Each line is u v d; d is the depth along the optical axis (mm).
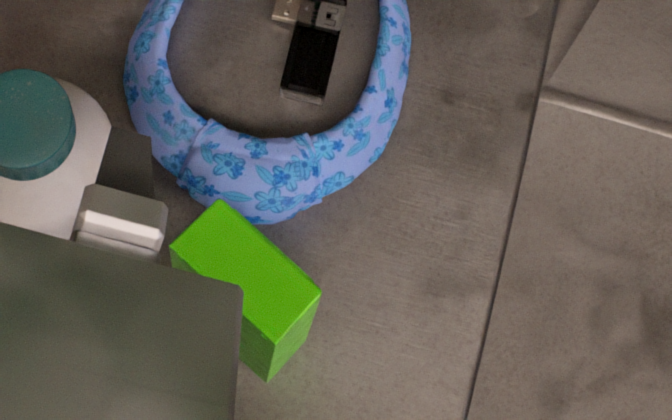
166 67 611
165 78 608
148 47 617
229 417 254
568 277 828
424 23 662
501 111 652
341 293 622
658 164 853
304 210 631
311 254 626
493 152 646
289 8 649
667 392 813
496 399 804
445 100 651
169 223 625
